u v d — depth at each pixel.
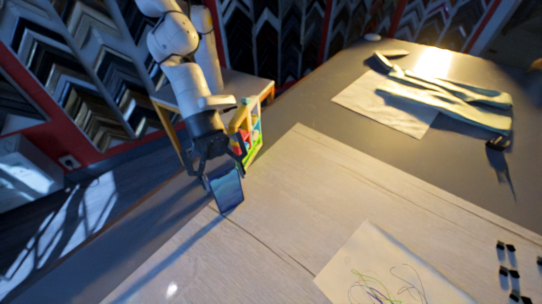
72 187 1.662
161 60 0.449
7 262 1.303
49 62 1.175
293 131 0.773
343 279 0.457
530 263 0.473
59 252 1.338
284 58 2.017
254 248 0.502
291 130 0.777
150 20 1.313
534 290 0.439
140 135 1.712
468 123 0.792
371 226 0.533
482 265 0.472
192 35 0.444
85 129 1.476
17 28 1.045
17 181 1.293
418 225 0.534
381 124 0.795
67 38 1.175
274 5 1.686
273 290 0.445
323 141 0.737
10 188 1.291
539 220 0.540
